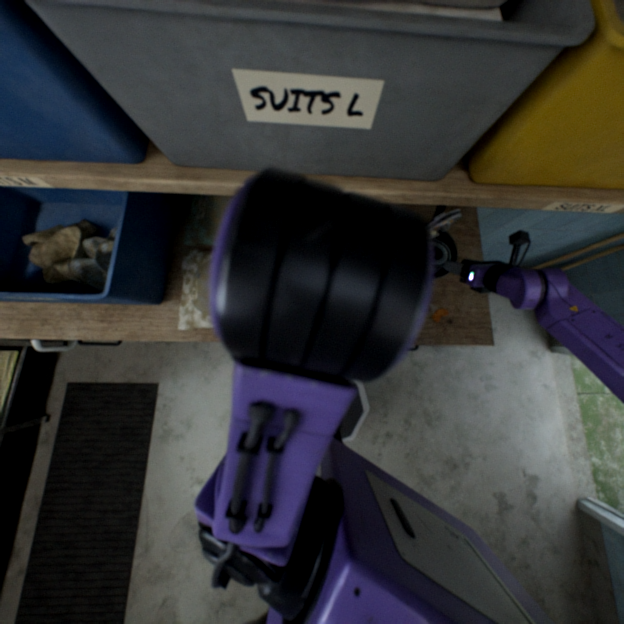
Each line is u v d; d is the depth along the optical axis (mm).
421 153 243
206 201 699
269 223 64
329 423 106
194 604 1226
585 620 1298
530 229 1090
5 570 1215
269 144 237
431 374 1521
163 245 651
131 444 1352
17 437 1335
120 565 1238
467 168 298
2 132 229
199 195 717
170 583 1238
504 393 1520
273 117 206
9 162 268
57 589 1205
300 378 93
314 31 146
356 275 67
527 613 241
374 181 287
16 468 1305
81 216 692
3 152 255
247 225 63
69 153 256
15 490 1285
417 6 178
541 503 1403
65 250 629
